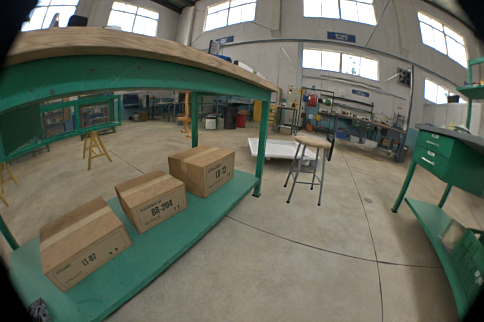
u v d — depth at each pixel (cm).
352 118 330.8
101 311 17.8
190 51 31.5
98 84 18.1
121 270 35.0
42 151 154.7
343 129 530.6
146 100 789.1
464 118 126.0
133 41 18.2
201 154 98.6
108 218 43.1
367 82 417.3
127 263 38.7
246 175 121.6
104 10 294.2
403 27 252.0
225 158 100.2
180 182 72.3
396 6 215.2
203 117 742.0
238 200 91.6
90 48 12.0
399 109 420.3
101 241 34.1
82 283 22.0
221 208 80.5
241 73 55.0
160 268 42.3
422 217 65.5
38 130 23.3
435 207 73.5
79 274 22.7
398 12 226.9
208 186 88.4
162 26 666.4
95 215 41.8
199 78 42.8
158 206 60.7
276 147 232.4
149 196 57.7
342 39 439.8
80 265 24.1
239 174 122.3
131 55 21.7
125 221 58.0
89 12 228.6
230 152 107.1
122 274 33.8
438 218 59.0
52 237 21.9
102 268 31.9
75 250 24.3
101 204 48.8
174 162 88.9
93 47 12.2
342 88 521.1
